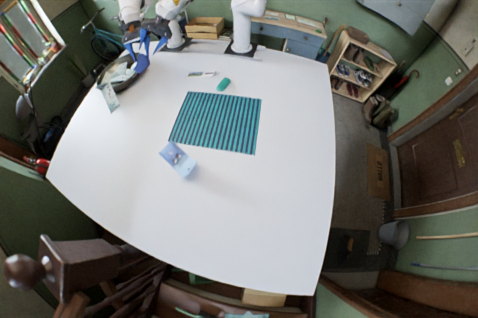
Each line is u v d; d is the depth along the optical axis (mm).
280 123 636
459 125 536
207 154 585
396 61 1162
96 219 476
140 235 467
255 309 726
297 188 534
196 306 718
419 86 984
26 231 473
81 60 1588
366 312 337
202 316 647
